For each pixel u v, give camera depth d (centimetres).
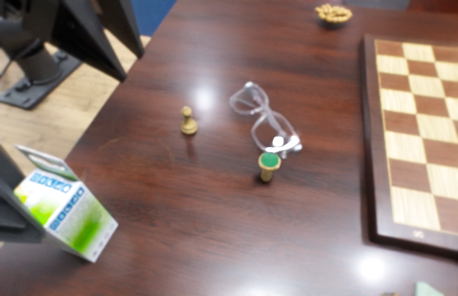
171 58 47.2
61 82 56.2
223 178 33.6
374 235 28.3
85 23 23.5
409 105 38.2
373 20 54.7
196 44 49.6
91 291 26.3
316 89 43.0
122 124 38.5
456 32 52.1
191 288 26.6
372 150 33.7
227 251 28.6
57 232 21.7
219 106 40.6
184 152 35.8
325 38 51.0
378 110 37.6
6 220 18.4
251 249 28.8
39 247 28.7
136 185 33.0
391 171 32.0
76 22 24.8
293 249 28.8
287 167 34.6
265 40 50.5
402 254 28.6
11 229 18.9
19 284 26.7
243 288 26.6
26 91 53.3
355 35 51.7
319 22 54.2
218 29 52.5
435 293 22.6
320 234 29.7
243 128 38.2
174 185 33.0
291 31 52.3
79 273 27.3
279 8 57.2
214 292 26.4
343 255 28.5
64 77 56.5
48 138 48.1
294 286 26.8
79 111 51.9
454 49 45.6
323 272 27.5
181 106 40.6
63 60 58.9
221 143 36.7
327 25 53.6
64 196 21.7
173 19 54.4
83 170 34.1
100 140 36.9
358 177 33.9
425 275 27.4
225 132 37.8
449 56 44.5
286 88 43.0
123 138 37.1
